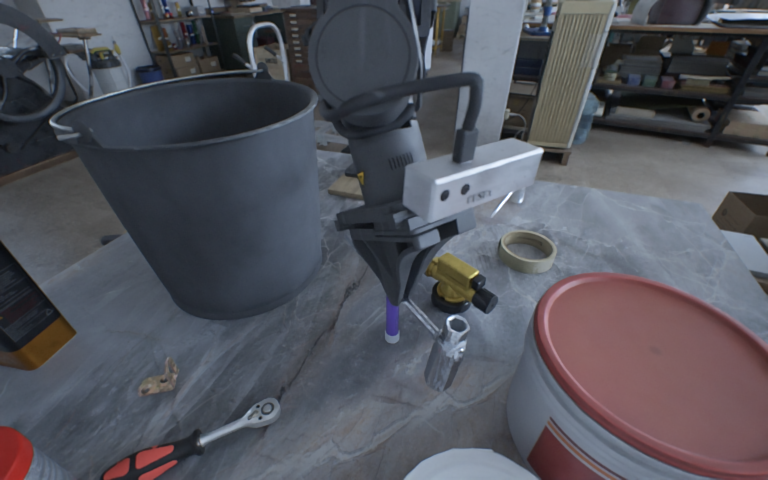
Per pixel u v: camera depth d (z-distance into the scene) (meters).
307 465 0.345
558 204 0.739
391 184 0.251
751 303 0.507
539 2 2.231
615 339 0.294
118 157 0.334
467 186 0.185
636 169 2.723
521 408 0.336
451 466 0.294
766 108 3.930
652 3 2.740
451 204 0.186
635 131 3.400
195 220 0.381
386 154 0.247
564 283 0.343
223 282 0.446
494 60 2.455
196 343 0.465
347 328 0.481
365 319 0.493
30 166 2.793
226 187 0.369
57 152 2.953
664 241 0.629
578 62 2.399
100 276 0.575
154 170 0.340
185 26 5.213
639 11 2.939
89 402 0.401
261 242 0.432
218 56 5.654
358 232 0.295
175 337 0.473
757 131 2.867
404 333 0.473
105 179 0.361
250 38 2.399
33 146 2.795
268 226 0.426
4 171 2.661
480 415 0.382
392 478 0.335
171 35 5.037
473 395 0.401
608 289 0.341
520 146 0.214
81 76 4.105
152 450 0.334
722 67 3.020
